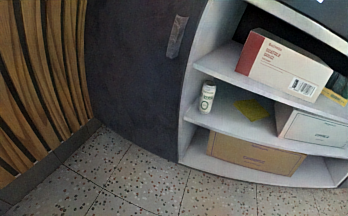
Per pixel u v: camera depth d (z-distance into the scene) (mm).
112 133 325
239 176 647
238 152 669
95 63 189
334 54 1130
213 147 625
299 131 707
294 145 696
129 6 213
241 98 801
